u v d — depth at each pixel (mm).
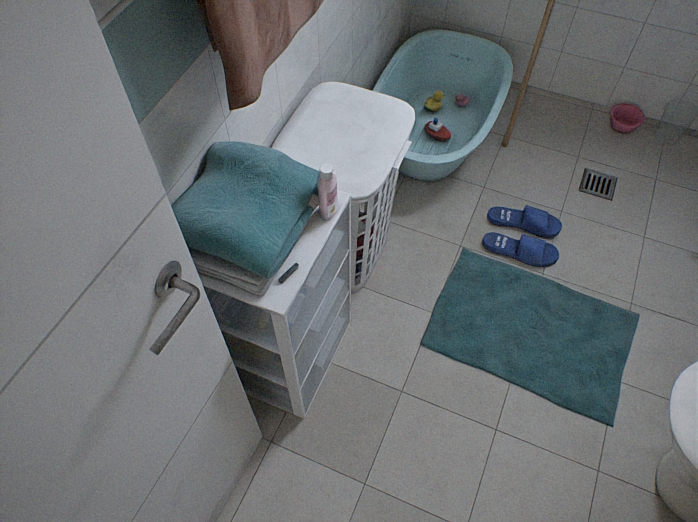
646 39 2263
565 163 2373
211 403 1294
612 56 2369
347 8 1866
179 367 1084
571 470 1720
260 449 1759
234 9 1043
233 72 1131
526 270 2096
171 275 920
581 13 2286
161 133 1168
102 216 733
